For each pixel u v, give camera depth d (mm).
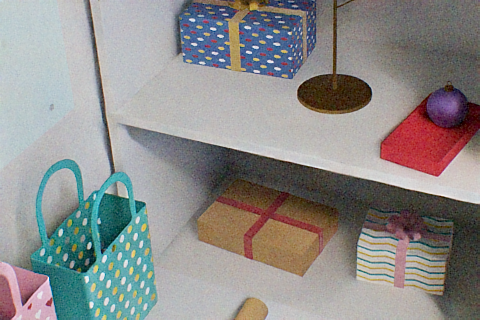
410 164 1211
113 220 1324
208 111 1371
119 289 1245
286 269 1562
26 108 1193
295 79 1446
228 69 1484
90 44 1341
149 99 1411
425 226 1502
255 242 1570
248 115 1355
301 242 1555
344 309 1478
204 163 1722
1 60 1127
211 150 1741
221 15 1459
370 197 1723
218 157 1778
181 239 1656
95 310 1191
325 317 1325
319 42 1557
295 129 1315
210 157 1743
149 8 1418
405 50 1516
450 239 1499
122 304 1261
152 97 1416
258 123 1334
